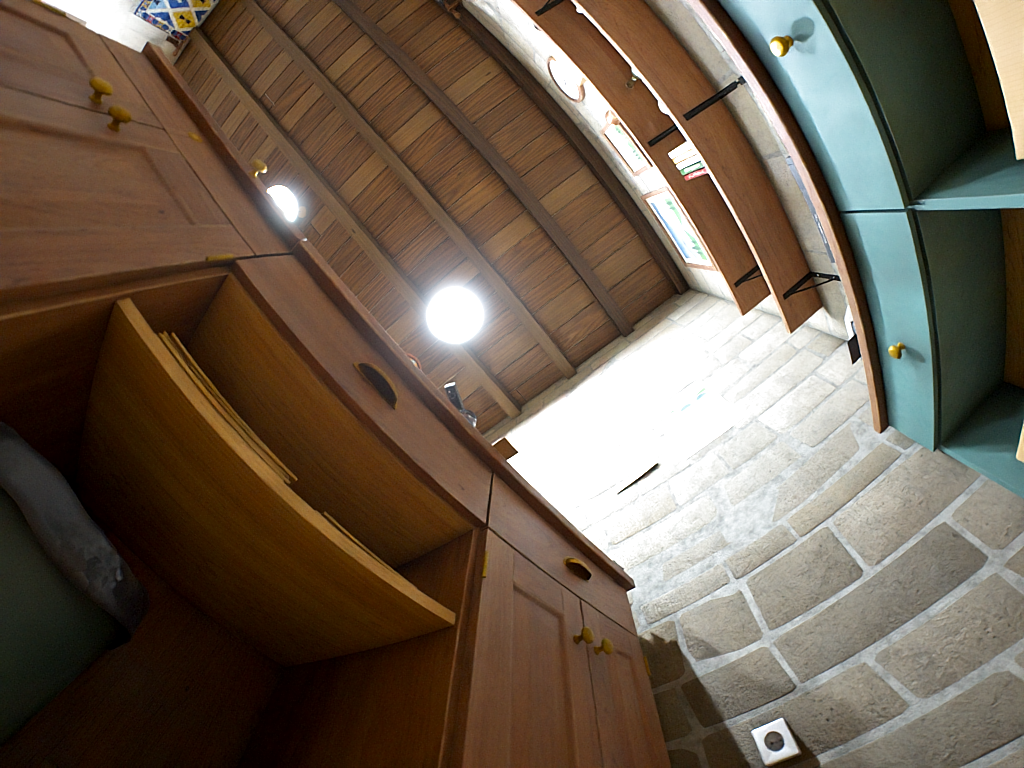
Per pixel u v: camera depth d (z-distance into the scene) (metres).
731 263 1.335
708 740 0.454
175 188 0.341
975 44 0.206
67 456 0.290
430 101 2.050
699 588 0.792
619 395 1.964
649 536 1.068
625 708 0.449
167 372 0.259
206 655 0.395
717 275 1.817
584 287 2.519
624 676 0.526
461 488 0.559
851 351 0.649
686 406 1.470
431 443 0.573
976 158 0.254
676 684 0.608
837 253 0.515
